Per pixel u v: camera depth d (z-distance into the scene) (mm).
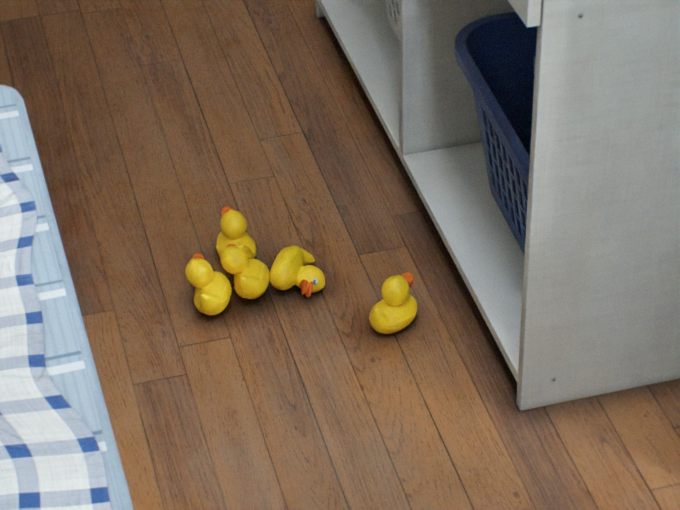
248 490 2374
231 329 2653
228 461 2421
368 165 3004
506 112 2835
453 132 2919
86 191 2961
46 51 3345
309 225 2866
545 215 2272
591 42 2119
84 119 3145
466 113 2902
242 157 3033
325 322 2662
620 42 2131
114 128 3118
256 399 2523
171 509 2348
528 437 2445
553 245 2309
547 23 2084
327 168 2999
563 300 2376
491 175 2771
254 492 2370
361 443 2443
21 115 1545
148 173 3000
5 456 1189
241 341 2630
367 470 2400
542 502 2342
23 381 1249
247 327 2656
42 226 1406
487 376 2552
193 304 2705
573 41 2111
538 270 2329
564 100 2163
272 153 3041
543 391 2477
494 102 2553
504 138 2484
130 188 2965
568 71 2137
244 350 2613
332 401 2516
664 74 2180
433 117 2888
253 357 2599
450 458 2415
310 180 2971
